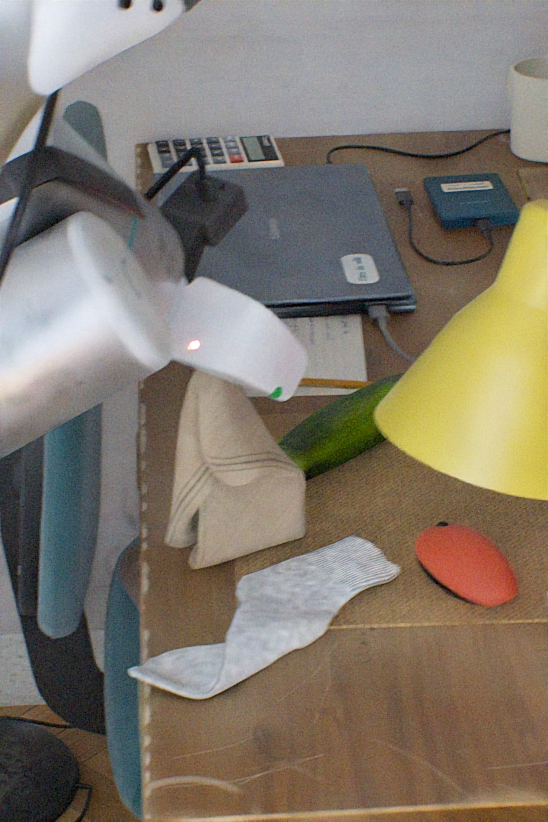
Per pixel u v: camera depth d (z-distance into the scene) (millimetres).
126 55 2273
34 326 1156
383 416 1159
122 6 947
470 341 1130
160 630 1468
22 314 1157
